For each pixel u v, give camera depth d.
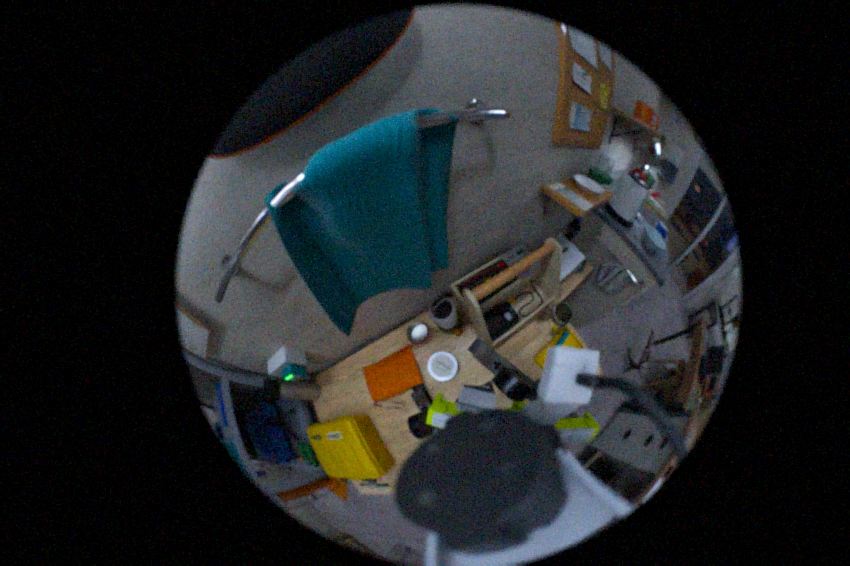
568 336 0.411
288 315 0.210
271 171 0.062
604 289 0.589
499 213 0.358
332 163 0.067
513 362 0.405
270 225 0.102
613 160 0.315
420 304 0.492
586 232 0.609
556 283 0.397
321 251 0.131
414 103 0.103
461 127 0.156
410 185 0.117
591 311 0.800
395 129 0.075
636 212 0.354
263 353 0.197
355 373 0.420
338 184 0.080
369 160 0.083
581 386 0.067
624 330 0.989
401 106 0.100
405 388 0.378
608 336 1.006
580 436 0.085
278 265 0.144
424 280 0.223
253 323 0.144
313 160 0.059
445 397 0.378
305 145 0.073
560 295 0.559
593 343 1.012
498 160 0.232
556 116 0.166
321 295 0.130
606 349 0.960
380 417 0.351
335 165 0.069
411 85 0.079
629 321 1.012
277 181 0.077
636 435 0.280
